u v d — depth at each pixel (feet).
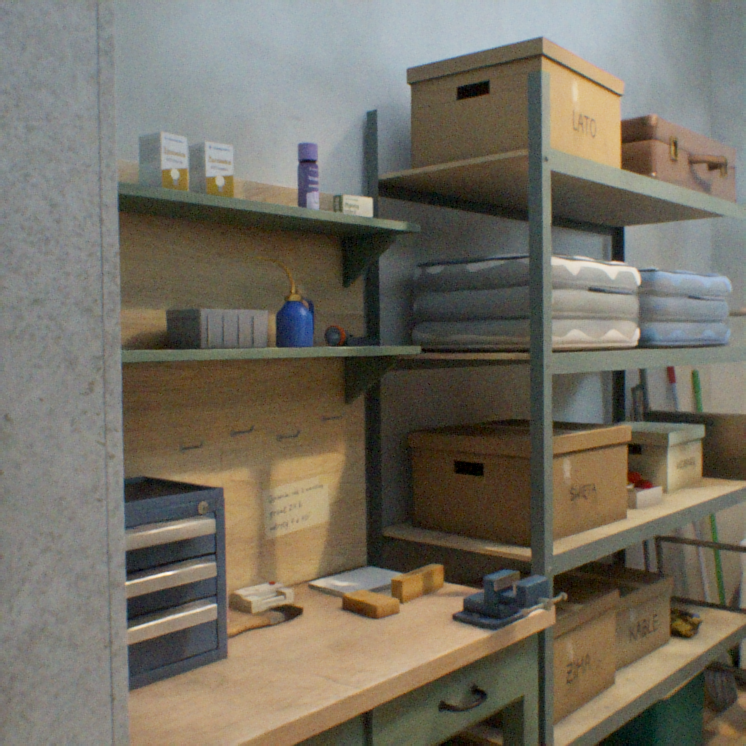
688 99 12.264
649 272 8.169
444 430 7.483
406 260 7.821
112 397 2.897
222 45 6.295
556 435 6.982
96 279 2.849
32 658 2.701
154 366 5.764
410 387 7.882
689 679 9.273
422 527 7.426
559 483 6.945
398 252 7.740
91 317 2.837
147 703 4.520
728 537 12.881
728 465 10.042
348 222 6.231
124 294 5.594
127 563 4.662
